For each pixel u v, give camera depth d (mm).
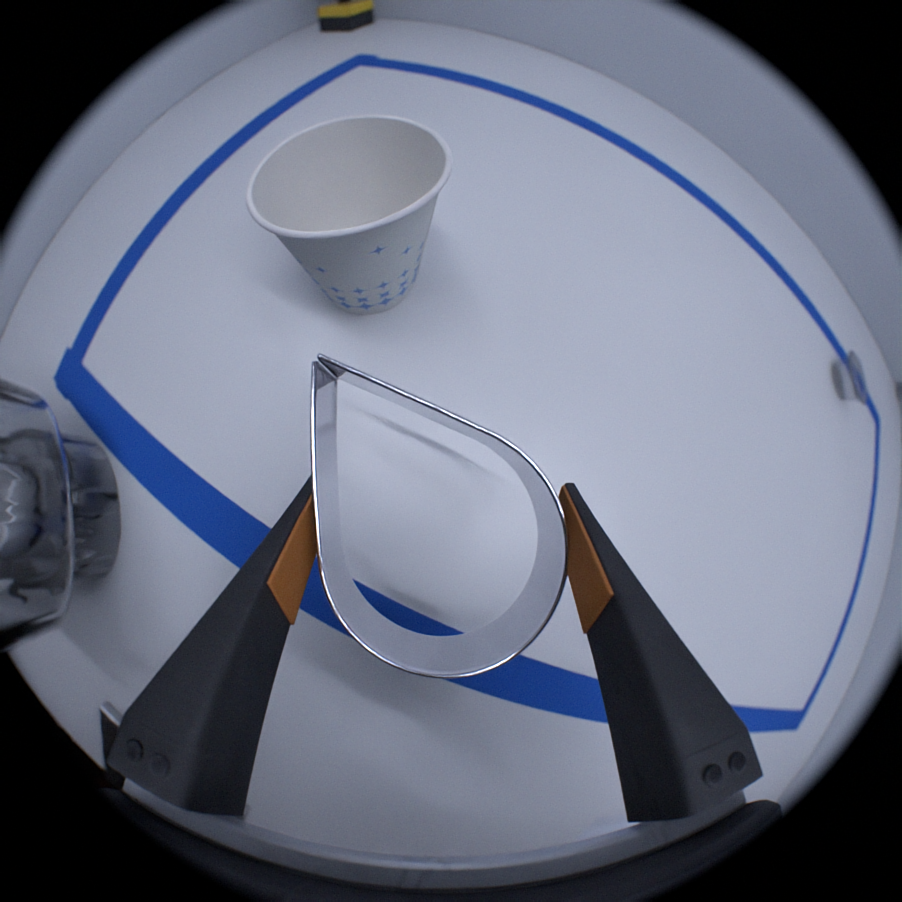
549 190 216
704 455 204
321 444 100
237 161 196
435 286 196
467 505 185
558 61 261
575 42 232
